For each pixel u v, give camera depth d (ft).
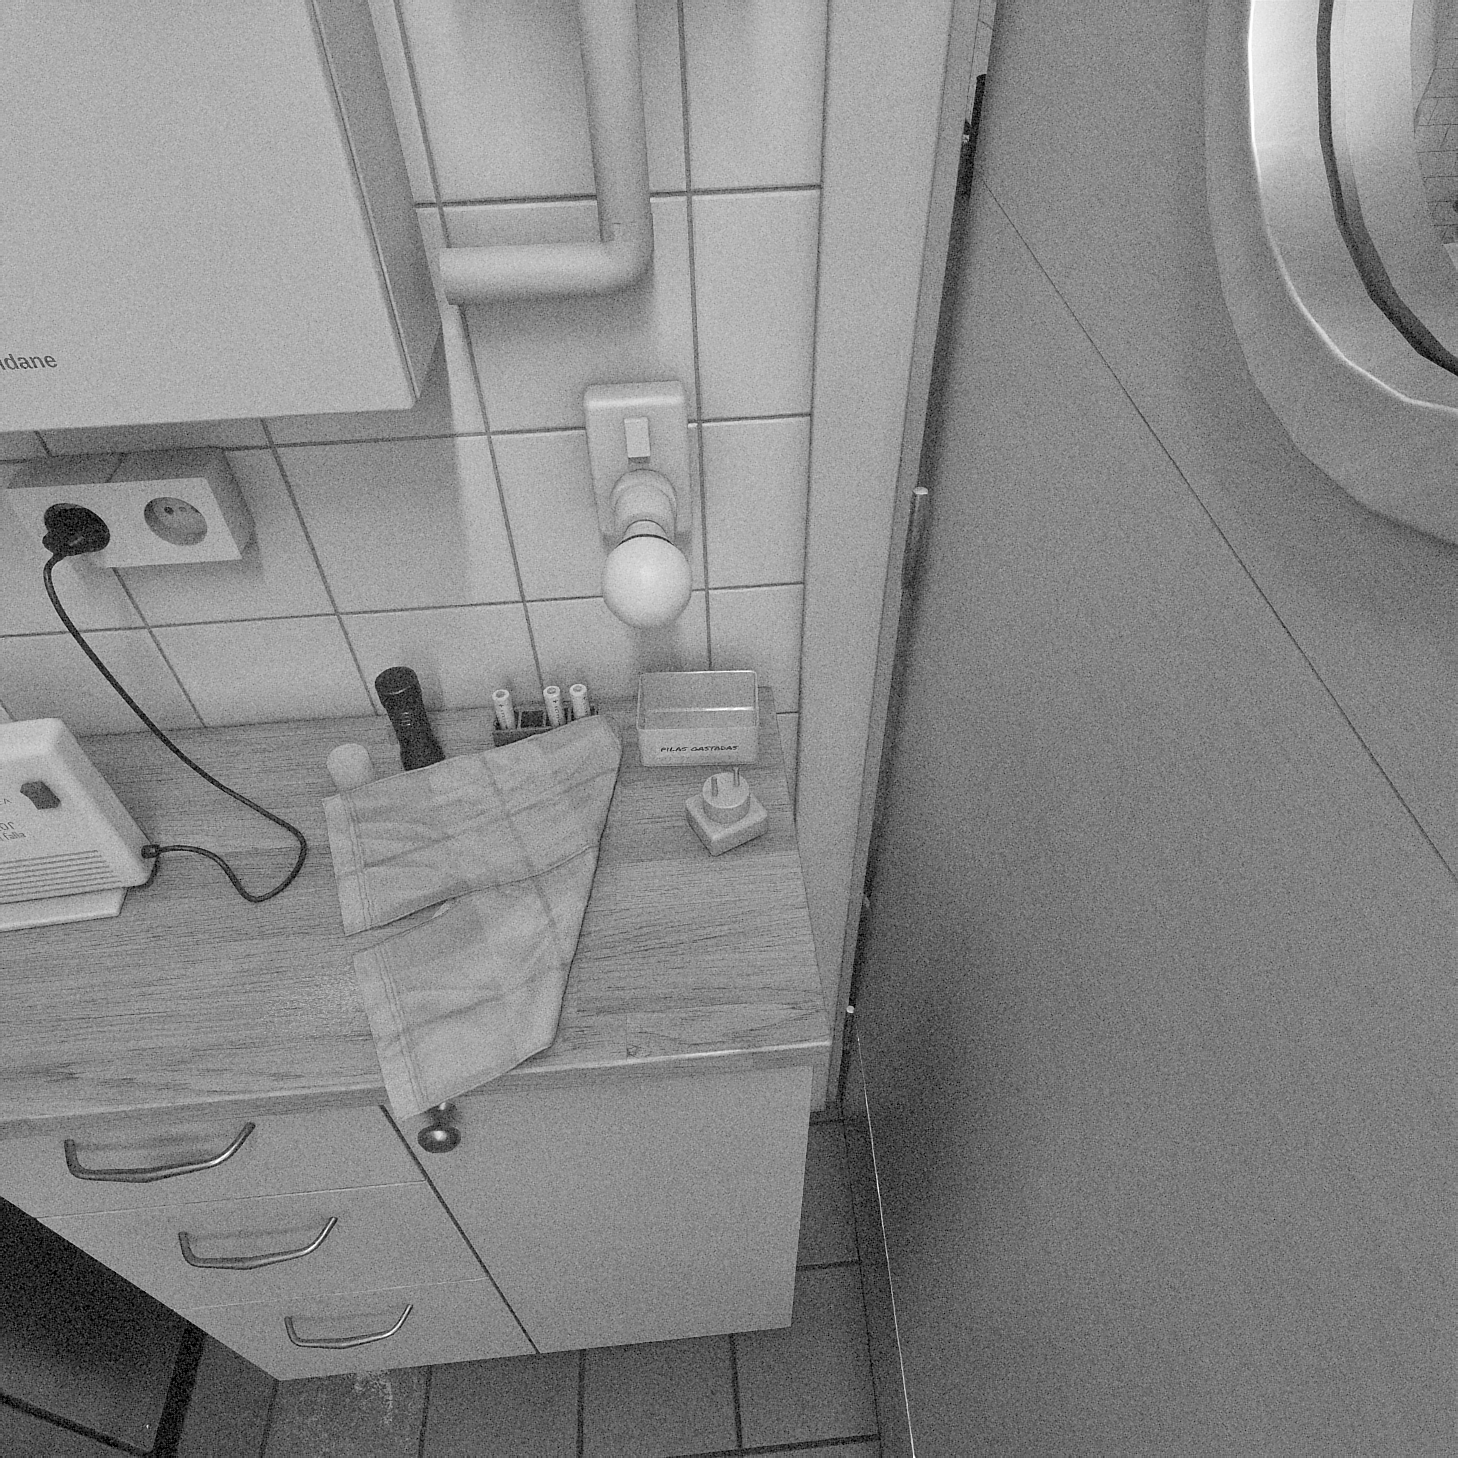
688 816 2.509
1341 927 0.866
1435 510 0.716
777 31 1.774
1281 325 0.897
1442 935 0.744
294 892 2.413
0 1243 2.961
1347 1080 0.866
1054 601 1.572
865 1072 4.039
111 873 2.337
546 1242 3.059
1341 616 0.850
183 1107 2.053
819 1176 4.774
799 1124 2.593
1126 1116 1.358
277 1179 2.547
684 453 2.247
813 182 1.957
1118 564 1.317
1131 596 1.279
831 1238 4.576
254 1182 2.548
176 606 2.536
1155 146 1.165
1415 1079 0.779
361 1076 2.076
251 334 1.682
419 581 2.549
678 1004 2.182
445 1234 2.933
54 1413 3.146
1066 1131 1.607
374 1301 3.317
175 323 1.658
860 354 2.169
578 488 2.396
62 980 2.250
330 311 1.667
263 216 1.555
